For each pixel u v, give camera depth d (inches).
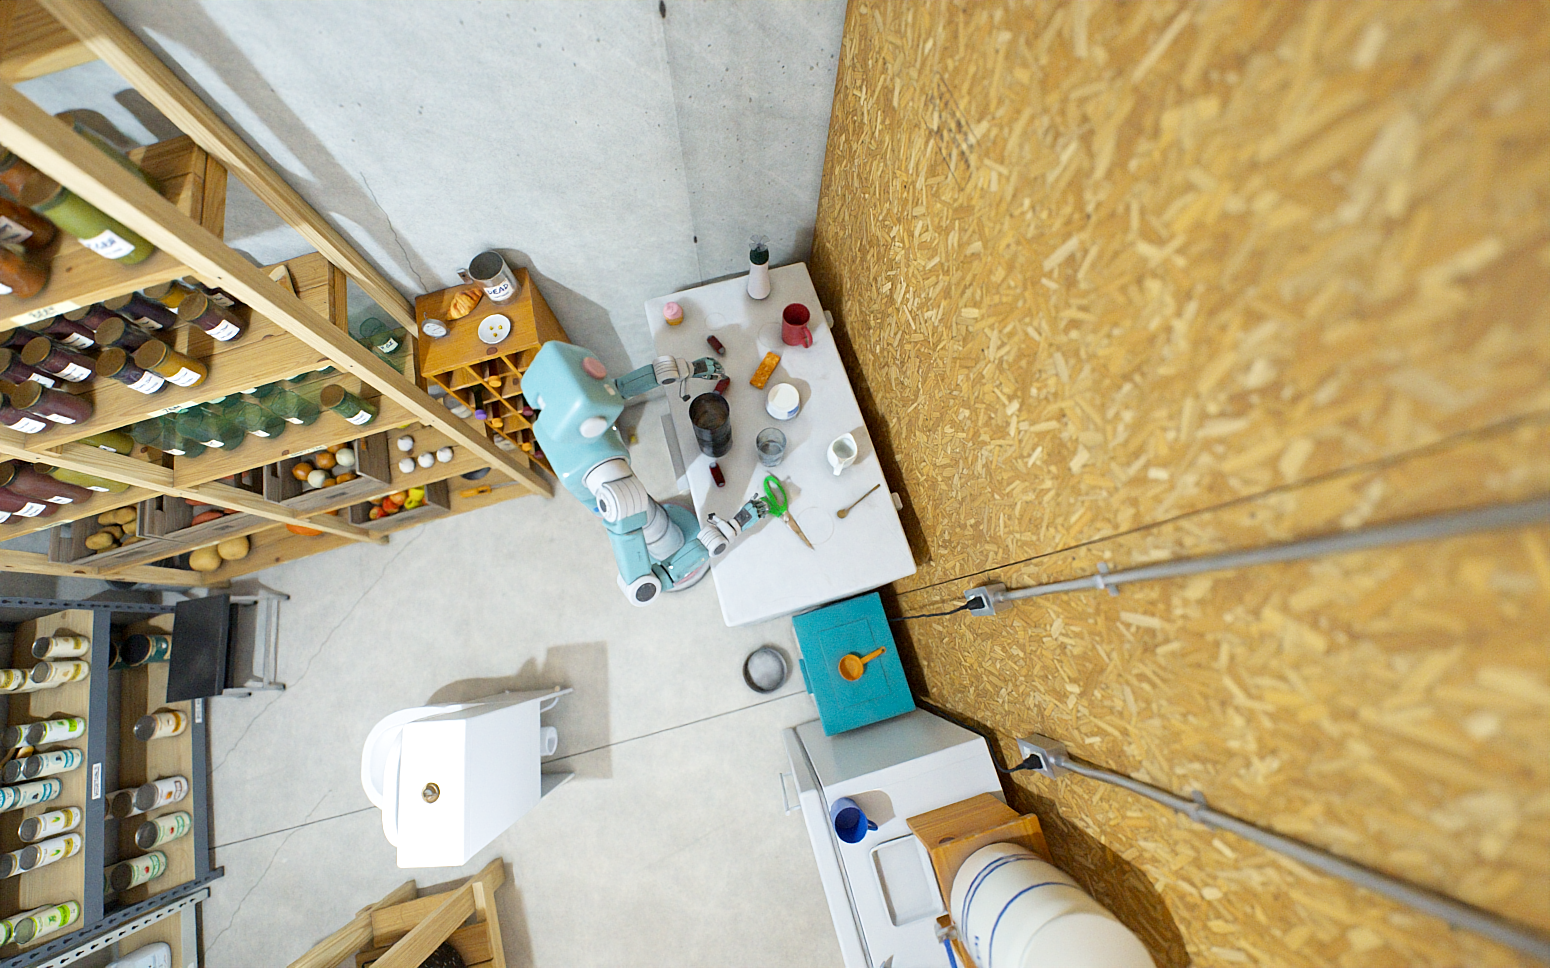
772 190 53.79
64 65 27.51
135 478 48.08
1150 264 20.11
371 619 82.67
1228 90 15.53
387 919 63.06
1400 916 16.53
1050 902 28.48
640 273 60.51
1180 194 18.07
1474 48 10.49
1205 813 23.72
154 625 78.67
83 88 29.31
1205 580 21.49
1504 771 13.10
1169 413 21.18
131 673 76.73
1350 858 17.86
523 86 37.34
